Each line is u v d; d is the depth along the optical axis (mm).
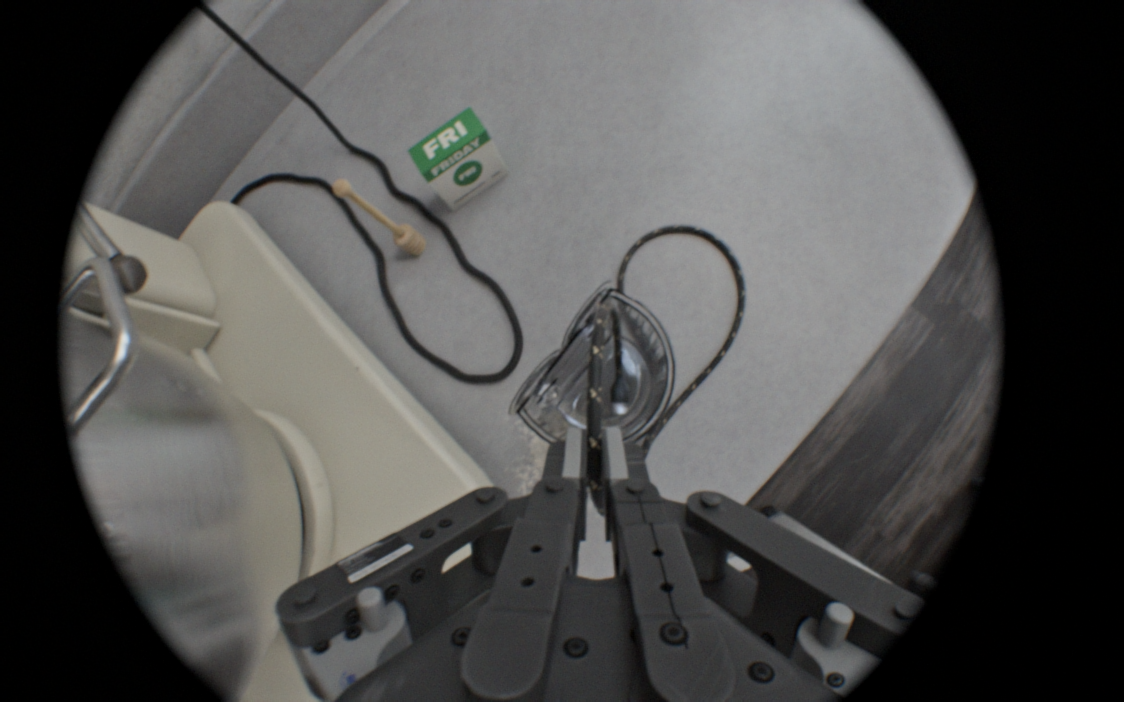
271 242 391
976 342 971
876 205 288
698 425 294
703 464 289
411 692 57
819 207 299
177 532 142
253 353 342
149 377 168
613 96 357
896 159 288
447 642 66
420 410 316
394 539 92
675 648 54
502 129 378
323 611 72
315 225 413
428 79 413
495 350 342
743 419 288
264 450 226
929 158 281
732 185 318
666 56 352
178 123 366
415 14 438
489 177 359
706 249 315
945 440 958
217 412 195
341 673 66
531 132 370
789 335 289
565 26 384
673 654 53
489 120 384
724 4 348
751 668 57
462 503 106
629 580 74
